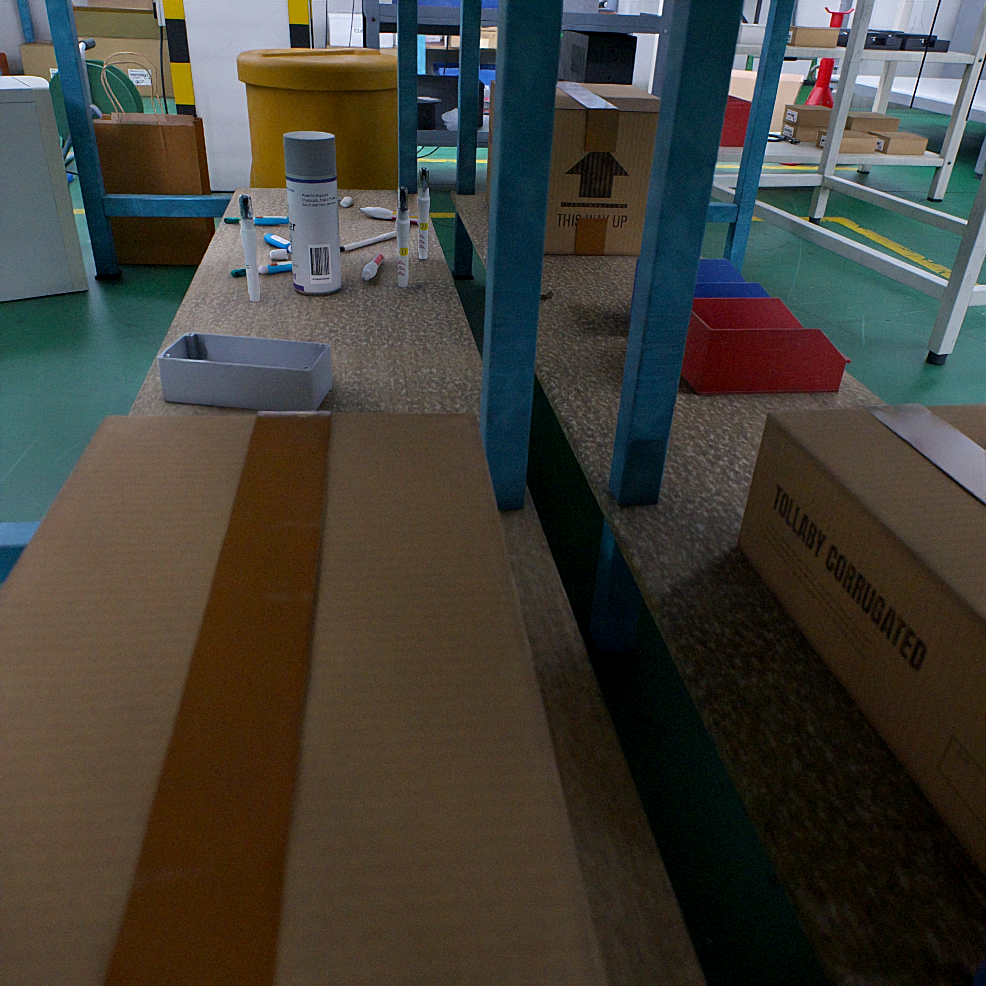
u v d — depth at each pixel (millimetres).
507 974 255
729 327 1020
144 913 265
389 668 365
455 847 291
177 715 336
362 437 544
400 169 1713
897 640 496
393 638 382
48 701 341
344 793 309
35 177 1536
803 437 596
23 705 338
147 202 1677
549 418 1279
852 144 2707
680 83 570
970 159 3551
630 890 425
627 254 1410
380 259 1297
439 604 404
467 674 364
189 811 298
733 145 2729
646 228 643
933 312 1793
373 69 1758
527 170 583
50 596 396
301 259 1147
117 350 1428
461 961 258
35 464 1097
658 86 2365
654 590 636
